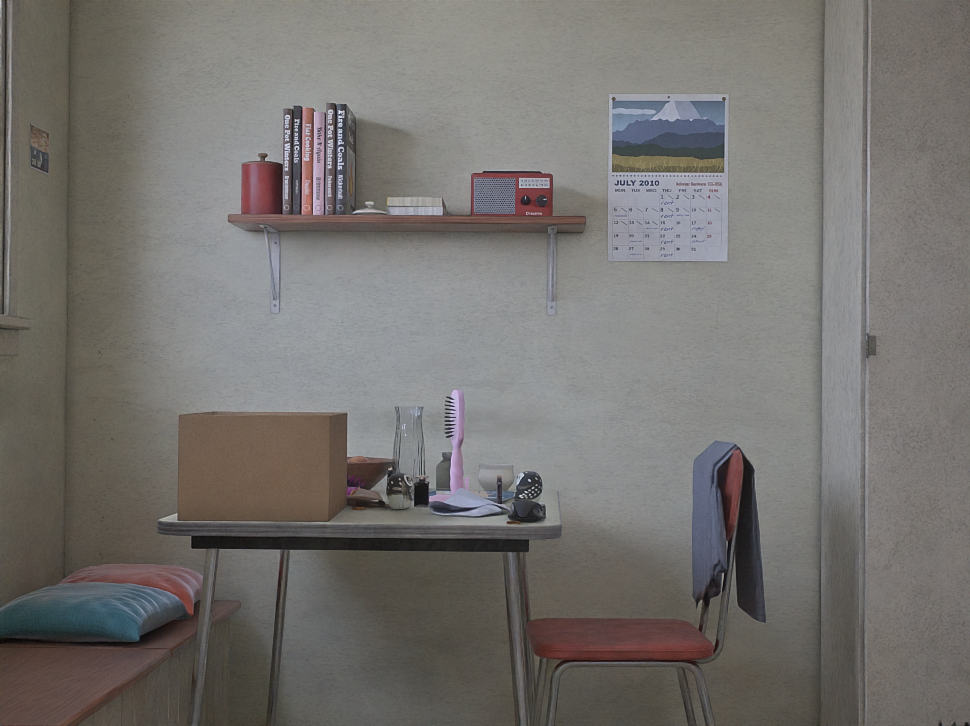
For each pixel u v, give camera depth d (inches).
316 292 169.41
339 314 169.30
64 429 169.62
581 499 168.23
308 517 123.30
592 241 168.51
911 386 145.68
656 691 167.74
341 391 169.20
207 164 169.95
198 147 170.00
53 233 165.36
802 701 167.23
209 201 169.90
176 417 169.74
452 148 169.11
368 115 169.45
